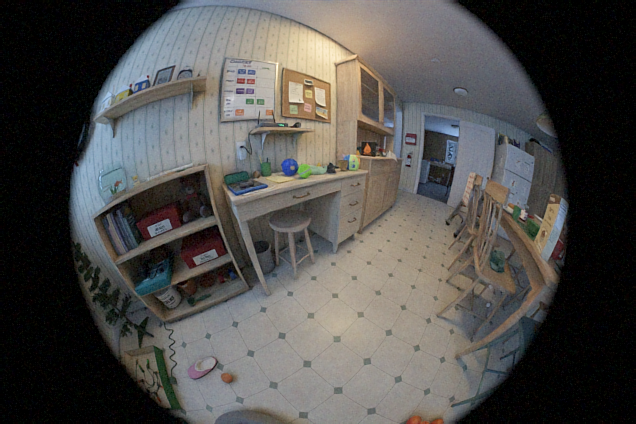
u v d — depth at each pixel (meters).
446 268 0.958
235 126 0.729
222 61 0.425
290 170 0.873
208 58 0.344
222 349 0.434
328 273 1.086
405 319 0.645
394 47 0.731
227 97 0.593
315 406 0.220
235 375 0.311
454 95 1.178
